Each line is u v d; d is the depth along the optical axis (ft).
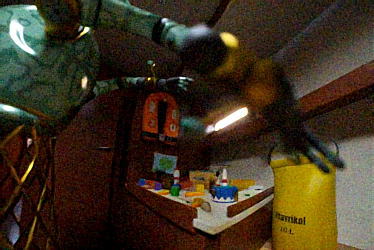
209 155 4.405
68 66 0.682
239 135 2.603
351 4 0.959
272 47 2.595
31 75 0.502
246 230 0.904
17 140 4.756
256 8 1.801
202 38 0.349
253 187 1.800
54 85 0.629
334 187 0.699
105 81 1.736
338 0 1.156
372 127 0.767
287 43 2.371
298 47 2.079
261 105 0.353
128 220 2.169
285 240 0.777
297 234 0.715
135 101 3.570
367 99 0.828
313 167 0.898
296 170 1.061
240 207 0.912
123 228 2.385
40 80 0.548
